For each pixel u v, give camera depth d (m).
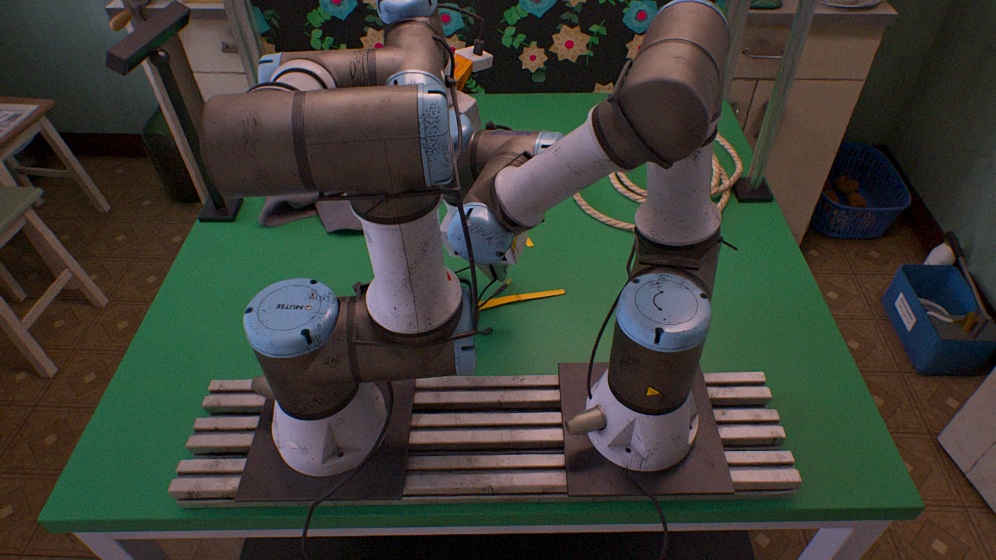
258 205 1.147
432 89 0.465
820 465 0.777
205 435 0.768
